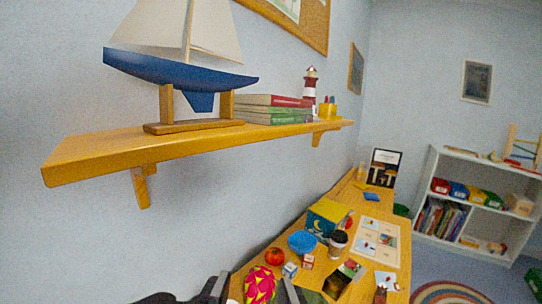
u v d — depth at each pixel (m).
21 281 0.087
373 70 1.531
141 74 0.162
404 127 1.469
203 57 0.311
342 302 0.407
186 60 0.211
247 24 0.369
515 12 0.564
